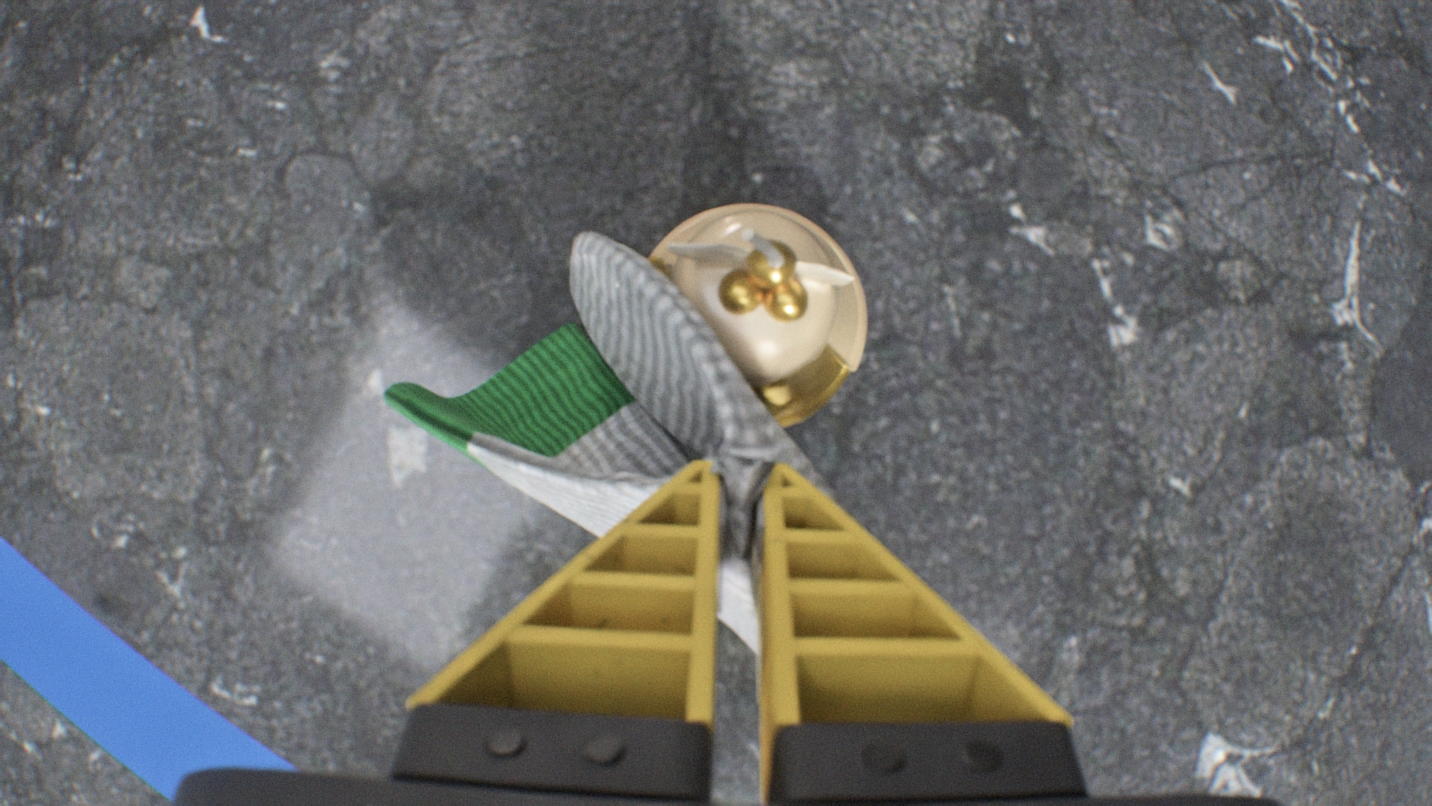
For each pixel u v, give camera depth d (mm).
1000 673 126
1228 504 269
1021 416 269
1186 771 263
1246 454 270
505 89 273
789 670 126
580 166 272
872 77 275
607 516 222
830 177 273
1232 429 271
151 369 265
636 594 143
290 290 268
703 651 129
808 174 273
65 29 272
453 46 274
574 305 269
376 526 264
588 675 132
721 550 162
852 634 146
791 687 123
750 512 169
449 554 264
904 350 270
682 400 238
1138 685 265
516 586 263
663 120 273
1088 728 264
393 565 263
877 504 267
